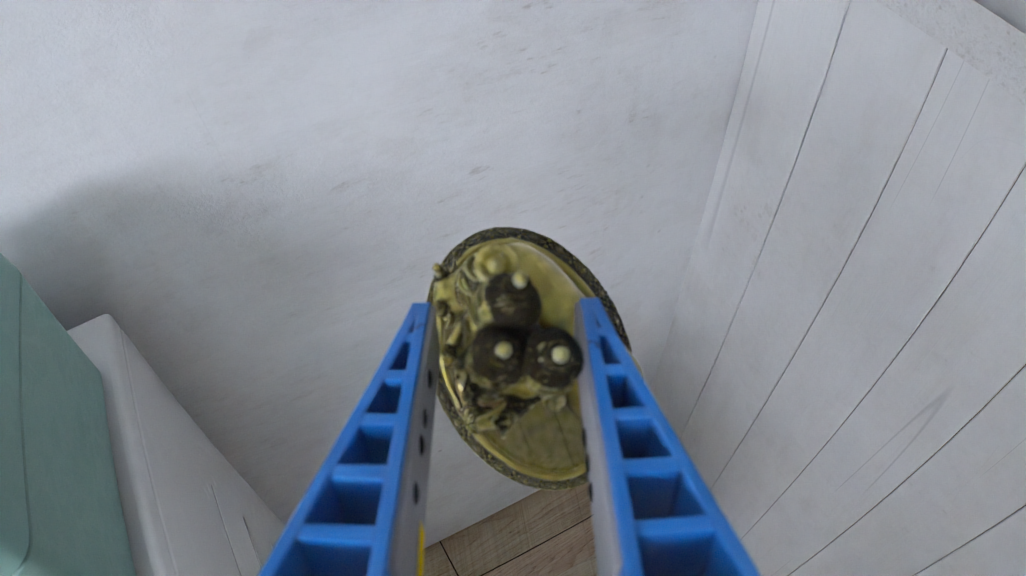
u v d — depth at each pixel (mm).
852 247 586
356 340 625
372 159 485
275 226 481
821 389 703
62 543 233
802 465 786
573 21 486
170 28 337
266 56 384
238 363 562
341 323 597
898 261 538
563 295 157
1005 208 417
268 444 671
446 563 1113
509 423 131
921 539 617
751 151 666
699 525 89
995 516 510
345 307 585
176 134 386
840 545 763
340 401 682
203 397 568
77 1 295
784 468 826
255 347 560
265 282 514
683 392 1010
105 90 340
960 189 451
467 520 1131
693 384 972
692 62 586
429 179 529
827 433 718
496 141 537
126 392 378
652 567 93
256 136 420
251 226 469
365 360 655
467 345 140
